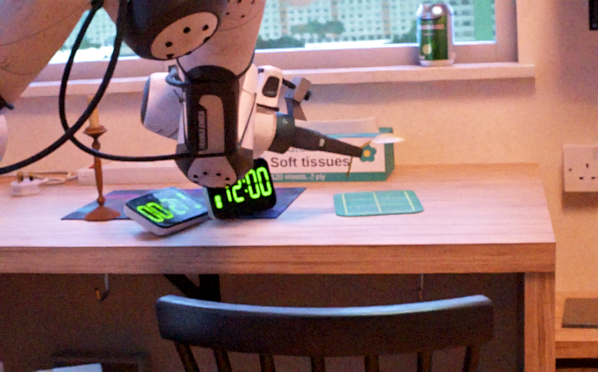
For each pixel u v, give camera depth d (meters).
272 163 1.832
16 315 2.167
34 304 2.153
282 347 1.231
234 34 1.106
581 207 1.901
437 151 1.932
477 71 1.860
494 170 1.840
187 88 1.155
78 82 2.014
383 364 2.032
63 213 1.672
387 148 1.819
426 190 1.694
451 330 1.218
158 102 1.365
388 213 1.526
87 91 2.008
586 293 1.916
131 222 1.575
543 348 1.347
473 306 1.216
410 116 1.929
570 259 1.923
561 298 1.897
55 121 2.064
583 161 1.857
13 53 0.924
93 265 1.441
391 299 2.004
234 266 1.401
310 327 1.213
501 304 1.965
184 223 1.500
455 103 1.908
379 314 1.202
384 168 1.789
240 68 1.146
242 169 1.300
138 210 1.476
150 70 2.064
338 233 1.430
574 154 1.858
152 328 2.111
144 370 2.071
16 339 2.178
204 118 1.193
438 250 1.344
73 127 0.936
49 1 0.898
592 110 1.863
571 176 1.867
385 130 1.855
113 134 2.046
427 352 1.232
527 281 1.334
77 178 2.005
